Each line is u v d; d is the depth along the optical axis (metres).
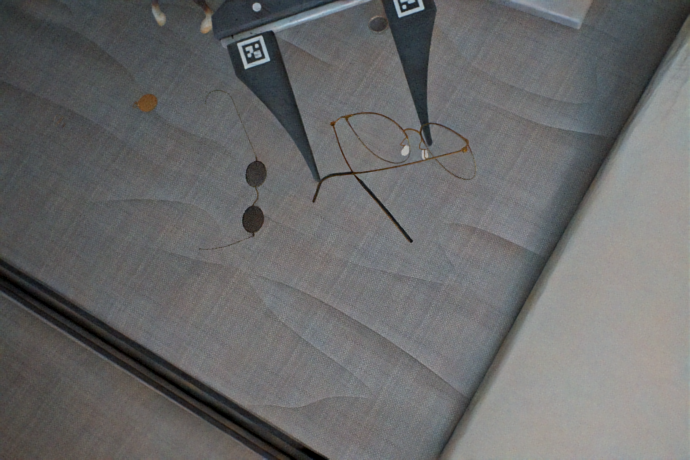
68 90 0.931
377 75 0.891
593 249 0.774
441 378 0.776
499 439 0.731
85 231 0.872
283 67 0.641
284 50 0.915
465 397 0.768
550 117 0.851
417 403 0.772
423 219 0.828
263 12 0.631
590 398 0.723
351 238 0.832
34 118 0.925
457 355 0.781
